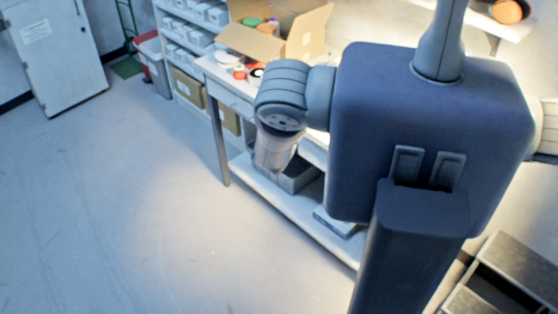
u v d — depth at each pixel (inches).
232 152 106.35
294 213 81.97
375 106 19.12
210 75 70.42
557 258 58.52
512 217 62.86
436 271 20.25
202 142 109.82
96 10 133.67
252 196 94.64
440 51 18.57
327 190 24.51
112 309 73.03
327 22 74.26
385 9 62.57
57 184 99.26
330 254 81.96
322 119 23.36
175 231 87.46
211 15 83.80
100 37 140.66
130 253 83.10
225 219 89.72
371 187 22.78
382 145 20.42
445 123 18.55
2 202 94.61
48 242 85.08
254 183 88.59
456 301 61.97
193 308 73.53
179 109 121.95
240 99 67.78
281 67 23.95
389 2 61.20
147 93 129.77
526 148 18.36
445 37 17.96
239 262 81.22
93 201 94.54
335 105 19.95
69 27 109.20
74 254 82.72
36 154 108.85
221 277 78.64
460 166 19.77
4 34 113.15
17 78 124.26
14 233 86.90
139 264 81.02
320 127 23.97
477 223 22.77
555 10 41.61
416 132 19.30
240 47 66.43
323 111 23.03
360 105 19.27
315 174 87.15
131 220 89.95
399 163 20.32
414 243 18.96
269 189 87.13
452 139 19.01
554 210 55.34
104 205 93.51
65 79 117.02
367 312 25.27
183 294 75.80
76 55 115.71
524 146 18.18
